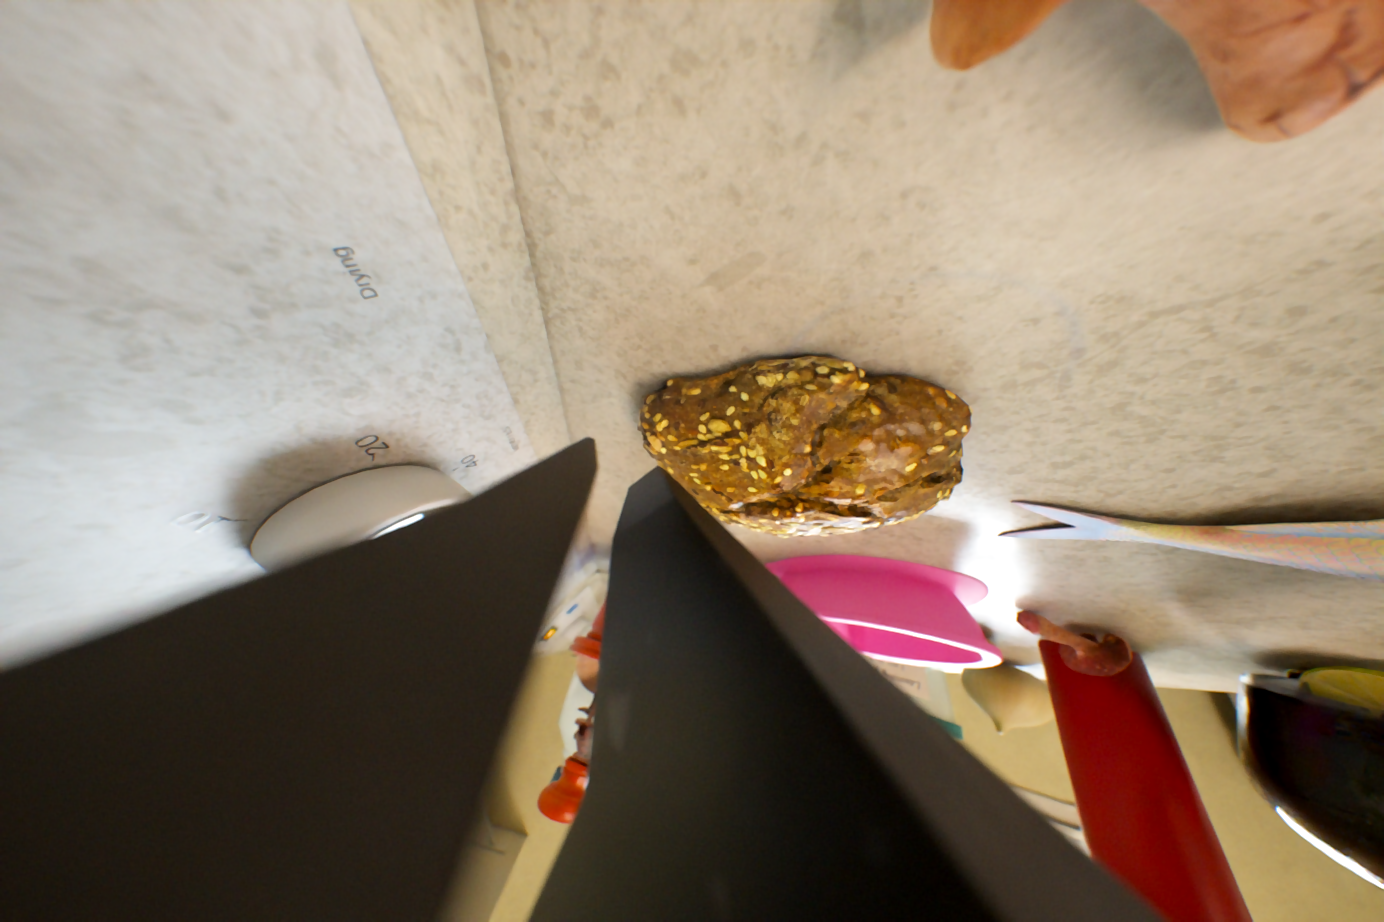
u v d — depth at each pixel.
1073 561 0.177
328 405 0.094
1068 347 0.091
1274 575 0.147
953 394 0.106
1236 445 0.102
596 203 0.091
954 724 0.367
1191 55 0.052
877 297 0.093
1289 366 0.082
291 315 0.076
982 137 0.064
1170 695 1.269
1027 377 0.101
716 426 0.123
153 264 0.059
